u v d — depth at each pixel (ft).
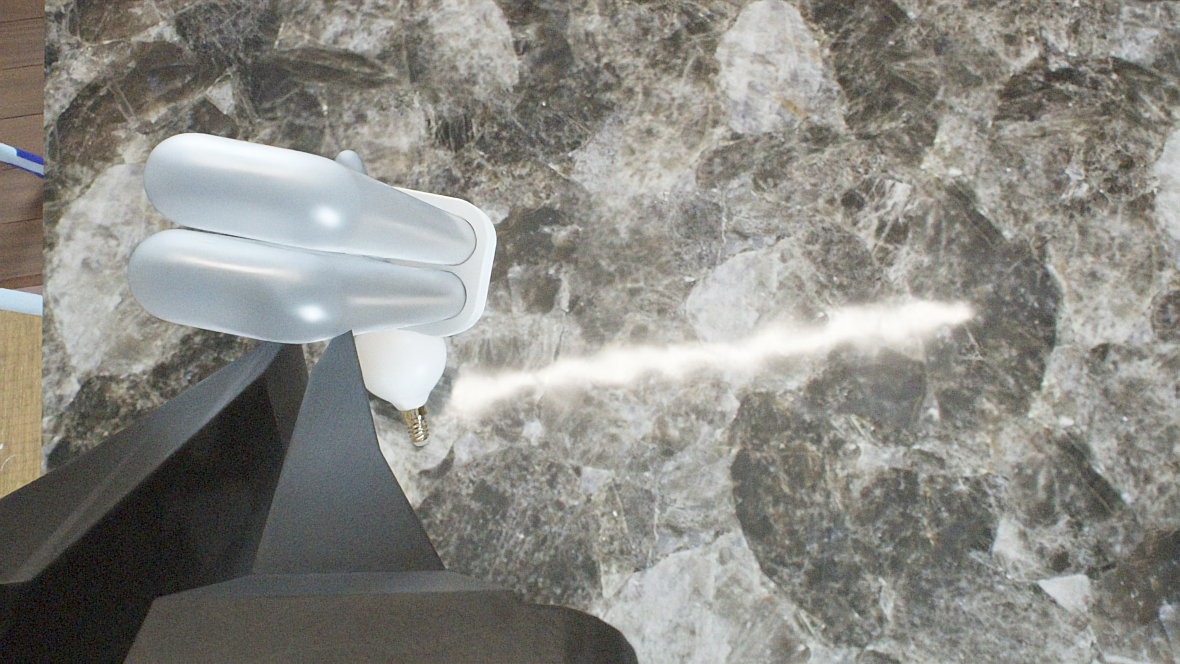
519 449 1.634
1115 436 1.648
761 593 1.553
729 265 1.757
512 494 1.607
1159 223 1.792
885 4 1.965
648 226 1.784
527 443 1.637
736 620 1.538
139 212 1.788
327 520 0.260
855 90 1.891
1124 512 1.602
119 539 0.275
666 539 1.582
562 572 1.562
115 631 0.275
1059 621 1.540
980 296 1.738
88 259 1.753
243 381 0.354
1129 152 1.846
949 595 1.553
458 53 1.916
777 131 1.857
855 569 1.567
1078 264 1.762
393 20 1.944
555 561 1.568
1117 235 1.783
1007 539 1.585
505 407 1.660
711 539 1.582
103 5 1.952
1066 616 1.543
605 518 1.593
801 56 1.919
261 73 1.897
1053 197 1.810
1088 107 1.881
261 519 0.368
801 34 1.937
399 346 1.521
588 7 1.958
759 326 1.715
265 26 1.937
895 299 1.735
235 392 0.345
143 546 0.288
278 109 1.868
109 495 0.277
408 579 0.205
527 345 1.700
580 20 1.946
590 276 1.747
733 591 1.553
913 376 1.684
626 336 1.707
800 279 1.748
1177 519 1.599
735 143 1.847
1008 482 1.619
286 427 0.389
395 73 1.899
